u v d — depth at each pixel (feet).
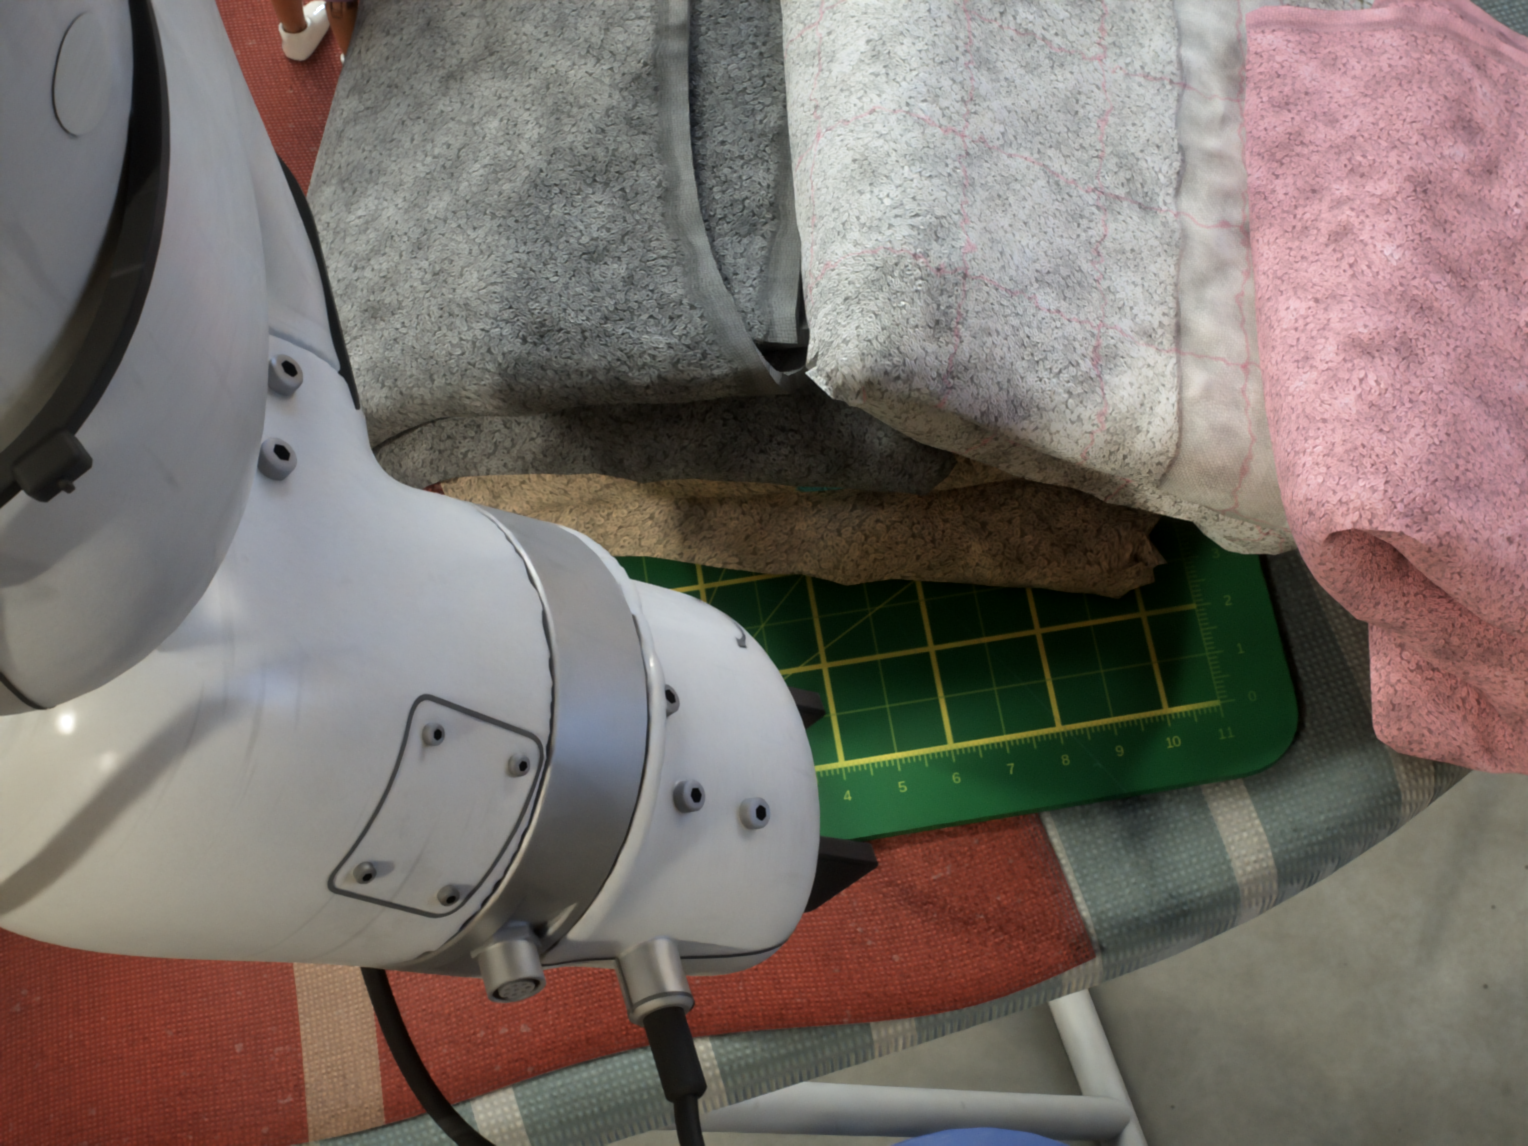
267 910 1.178
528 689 1.237
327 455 1.220
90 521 0.875
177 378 0.880
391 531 1.220
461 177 1.927
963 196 1.778
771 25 1.968
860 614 1.957
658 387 1.817
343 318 1.921
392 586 1.193
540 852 1.257
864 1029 1.836
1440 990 4.767
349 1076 1.821
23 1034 1.844
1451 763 1.872
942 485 1.917
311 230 1.294
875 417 1.794
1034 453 1.839
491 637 1.228
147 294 0.826
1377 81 1.910
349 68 2.076
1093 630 1.942
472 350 1.849
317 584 1.158
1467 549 1.702
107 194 0.812
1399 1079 4.694
